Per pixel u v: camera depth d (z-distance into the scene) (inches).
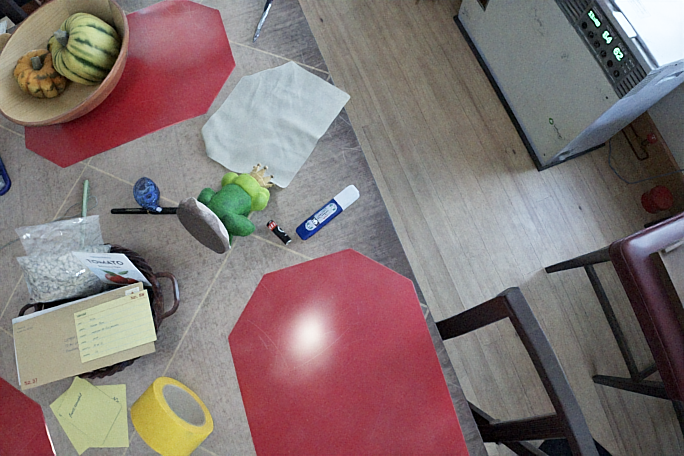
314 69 28.56
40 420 22.58
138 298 21.46
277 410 22.70
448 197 56.69
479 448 21.98
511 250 54.55
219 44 29.24
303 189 26.23
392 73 62.08
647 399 48.80
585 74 41.64
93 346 20.81
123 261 20.16
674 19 33.82
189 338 23.94
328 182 26.32
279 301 24.31
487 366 50.75
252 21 29.83
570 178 57.06
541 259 54.14
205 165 26.82
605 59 37.97
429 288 53.49
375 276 24.57
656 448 47.00
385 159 58.39
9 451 21.98
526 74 52.23
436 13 64.99
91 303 21.51
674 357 33.61
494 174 57.44
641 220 55.19
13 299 24.70
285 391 22.97
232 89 28.29
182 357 23.65
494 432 26.10
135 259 22.32
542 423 20.09
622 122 48.97
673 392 34.20
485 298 52.98
